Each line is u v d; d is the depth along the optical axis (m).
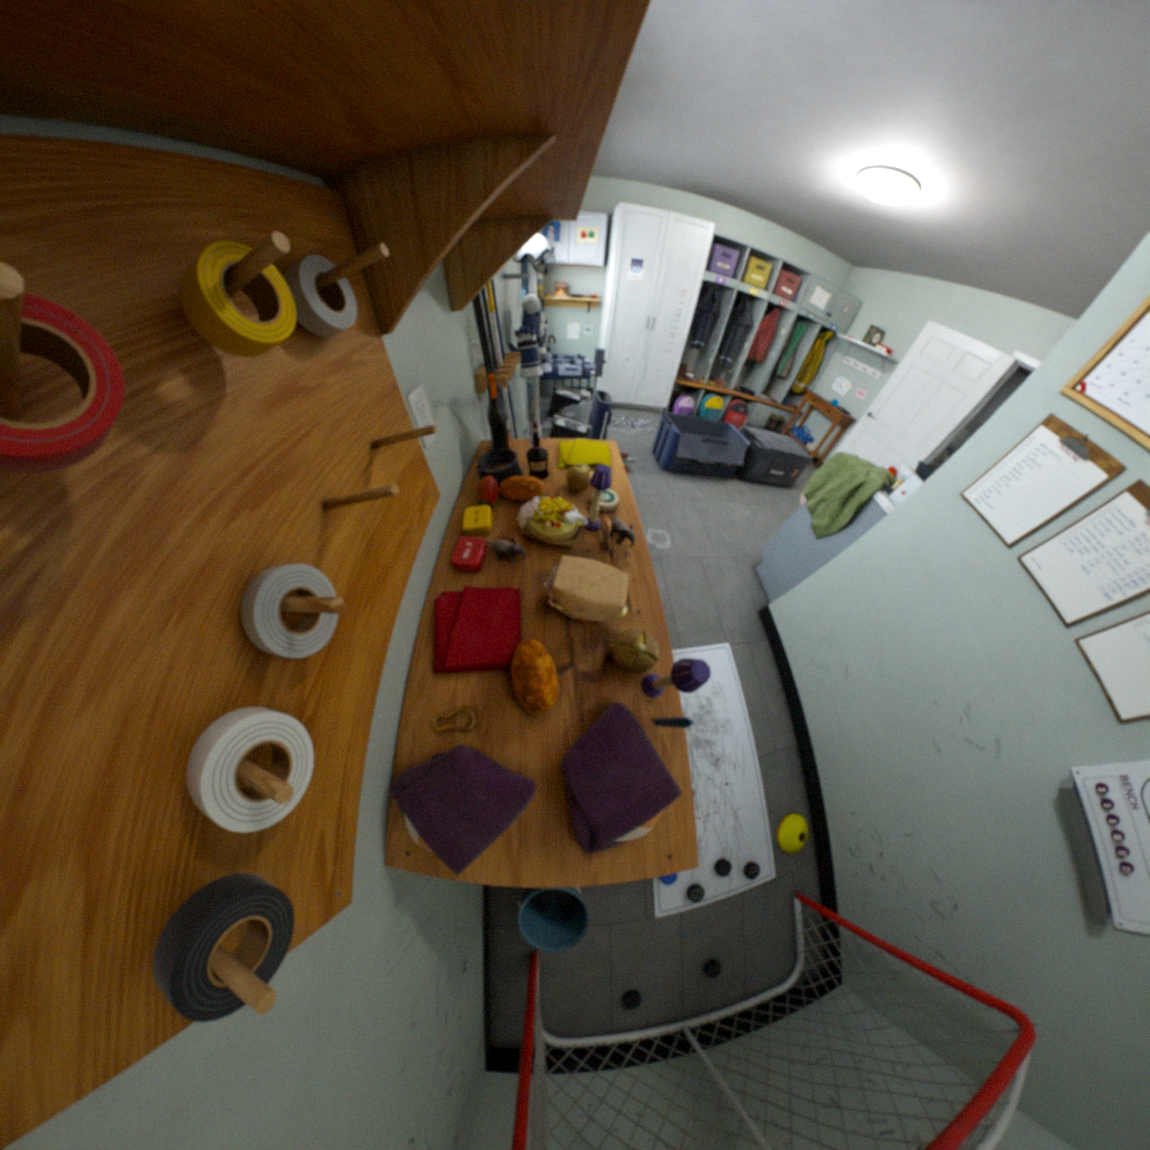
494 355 0.730
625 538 0.572
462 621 0.438
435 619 0.440
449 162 0.100
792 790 0.762
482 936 0.438
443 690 0.384
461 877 0.221
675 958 0.405
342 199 0.103
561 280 1.947
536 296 0.986
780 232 1.186
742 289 1.600
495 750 0.336
